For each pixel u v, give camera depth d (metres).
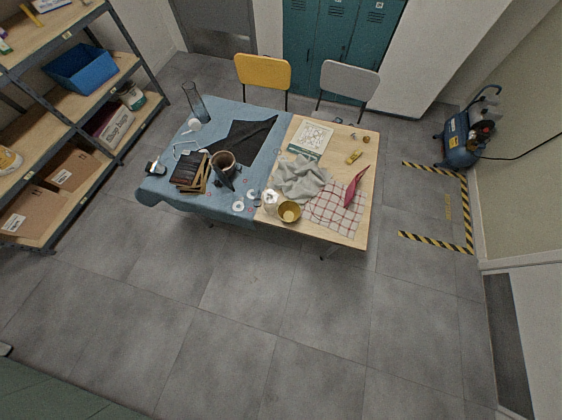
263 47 2.322
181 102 2.240
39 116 1.446
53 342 1.290
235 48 2.422
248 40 2.301
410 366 1.262
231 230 1.623
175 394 1.191
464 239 1.616
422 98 1.879
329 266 1.513
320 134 1.092
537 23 1.585
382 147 2.007
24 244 1.433
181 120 2.125
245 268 1.499
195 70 2.483
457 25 1.389
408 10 1.391
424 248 1.580
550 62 1.405
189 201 0.916
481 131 1.554
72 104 1.501
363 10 1.445
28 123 1.416
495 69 1.896
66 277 1.456
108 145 1.741
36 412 0.904
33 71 1.469
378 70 1.801
